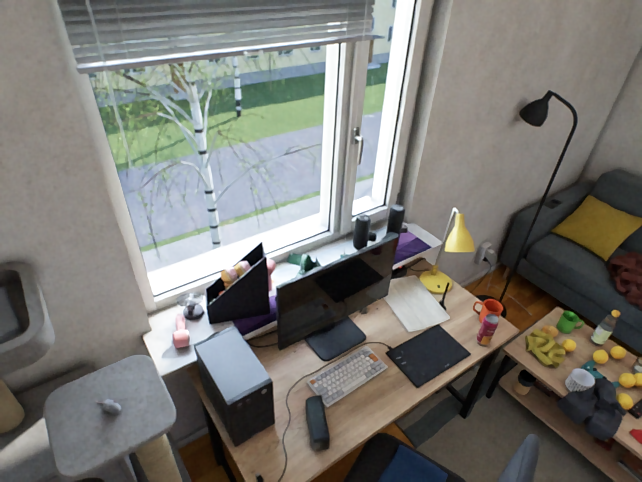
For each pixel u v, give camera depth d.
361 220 1.931
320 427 1.369
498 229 2.966
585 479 2.072
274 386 1.574
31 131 1.040
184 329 1.574
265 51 1.236
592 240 2.784
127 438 1.102
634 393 1.982
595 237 2.778
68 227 1.216
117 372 1.256
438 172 2.160
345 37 1.375
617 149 3.061
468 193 2.453
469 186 2.417
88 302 1.383
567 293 2.774
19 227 1.141
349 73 1.616
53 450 1.071
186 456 2.075
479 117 2.113
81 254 1.282
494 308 1.872
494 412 2.333
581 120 2.811
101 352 1.521
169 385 1.826
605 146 3.118
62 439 1.093
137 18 1.012
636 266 2.594
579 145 3.008
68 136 1.093
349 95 1.673
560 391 1.971
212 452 2.095
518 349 2.156
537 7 1.921
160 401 1.189
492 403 2.377
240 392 1.263
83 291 1.351
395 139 1.973
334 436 1.433
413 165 2.068
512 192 2.783
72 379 1.432
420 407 2.333
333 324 1.783
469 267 3.022
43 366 1.412
